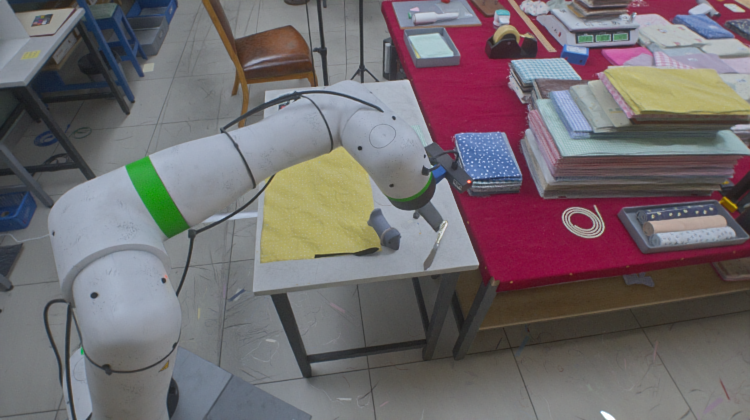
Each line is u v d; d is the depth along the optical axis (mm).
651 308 1747
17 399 1490
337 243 1048
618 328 1686
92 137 2547
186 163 555
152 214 536
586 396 1504
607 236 1060
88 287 439
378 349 1452
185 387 939
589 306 1515
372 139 607
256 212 2105
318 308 1751
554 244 1043
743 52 1683
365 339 1657
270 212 1119
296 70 2408
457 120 1401
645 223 1056
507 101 1480
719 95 996
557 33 1776
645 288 1566
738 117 976
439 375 1559
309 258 1017
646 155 1039
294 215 1112
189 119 2671
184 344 1640
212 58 3221
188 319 1714
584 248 1034
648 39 1754
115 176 534
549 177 1116
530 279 980
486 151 1199
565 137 1066
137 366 440
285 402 1481
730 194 1134
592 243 1045
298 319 1716
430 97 1496
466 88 1538
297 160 653
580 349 1626
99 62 2408
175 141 2517
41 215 2107
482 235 1063
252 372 1566
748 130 1257
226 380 951
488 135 1253
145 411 511
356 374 1562
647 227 1053
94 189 519
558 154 1052
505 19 1825
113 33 3301
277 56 2379
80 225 480
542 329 1686
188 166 555
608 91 1109
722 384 1525
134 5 3712
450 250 1034
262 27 3594
